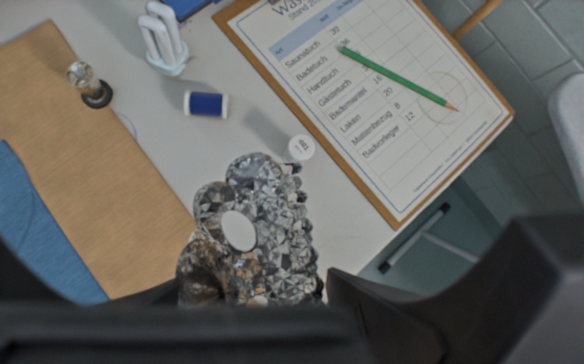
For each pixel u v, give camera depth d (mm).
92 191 367
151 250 366
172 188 385
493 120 454
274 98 418
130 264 361
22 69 374
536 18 706
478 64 916
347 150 417
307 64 427
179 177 388
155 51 351
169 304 110
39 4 394
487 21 808
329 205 408
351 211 410
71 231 357
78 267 351
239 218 390
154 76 401
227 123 405
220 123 404
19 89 371
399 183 420
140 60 402
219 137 401
